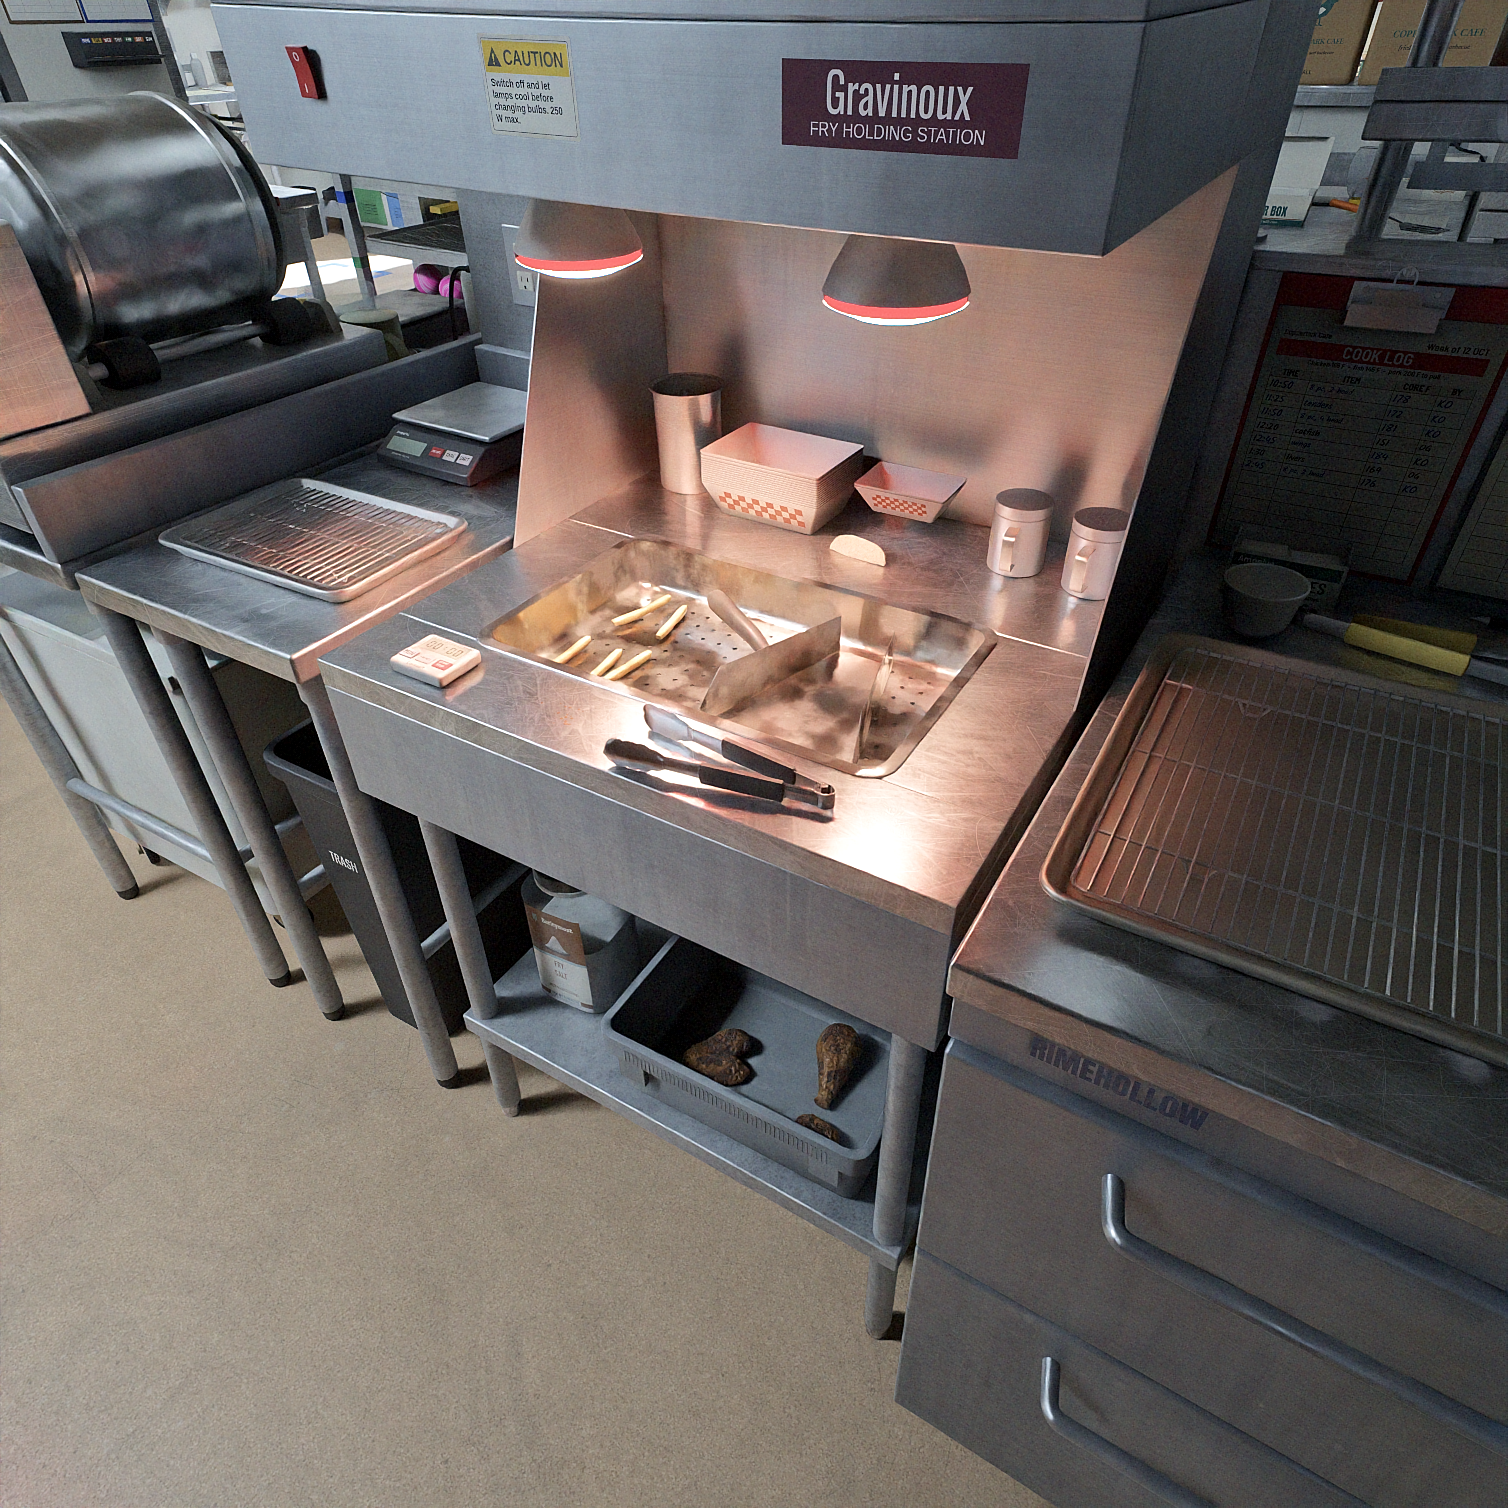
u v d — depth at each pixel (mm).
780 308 1374
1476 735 978
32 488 1260
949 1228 963
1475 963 730
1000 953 767
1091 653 1018
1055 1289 924
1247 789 917
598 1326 1426
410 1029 1828
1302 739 975
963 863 859
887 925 872
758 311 1393
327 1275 1488
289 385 1577
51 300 1373
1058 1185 842
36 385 1293
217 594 1250
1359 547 1211
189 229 1440
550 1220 1545
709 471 1380
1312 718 972
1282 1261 751
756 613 1313
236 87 886
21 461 1303
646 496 1481
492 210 1606
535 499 1355
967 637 1175
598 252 952
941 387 1316
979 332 1255
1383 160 1158
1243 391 1197
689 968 1530
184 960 1965
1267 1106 674
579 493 1429
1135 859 845
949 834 889
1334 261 1086
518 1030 1512
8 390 1270
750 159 686
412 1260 1502
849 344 1350
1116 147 577
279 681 1728
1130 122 571
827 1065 1413
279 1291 1472
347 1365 1394
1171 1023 716
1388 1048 699
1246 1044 702
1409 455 1138
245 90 883
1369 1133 649
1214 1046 700
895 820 904
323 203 7305
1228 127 795
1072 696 1058
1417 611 1169
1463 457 1117
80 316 1375
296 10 813
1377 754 956
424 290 2355
